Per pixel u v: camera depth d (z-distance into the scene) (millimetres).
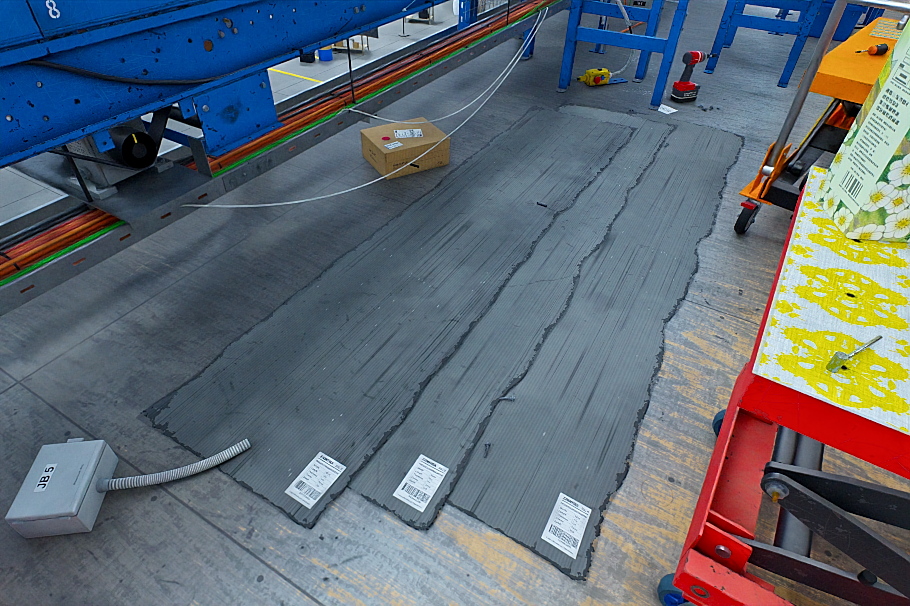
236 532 1034
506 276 1630
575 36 2677
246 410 1241
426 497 1089
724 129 2510
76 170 1081
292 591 956
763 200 1729
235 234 1789
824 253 682
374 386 1300
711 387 1329
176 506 1071
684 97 2734
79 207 1160
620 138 2391
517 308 1527
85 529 1021
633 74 3066
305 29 1313
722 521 821
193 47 1081
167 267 1649
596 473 1140
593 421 1241
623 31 3703
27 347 1387
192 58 1088
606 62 3219
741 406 563
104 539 1019
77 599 939
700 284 1635
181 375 1326
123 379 1313
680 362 1390
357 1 1432
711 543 827
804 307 603
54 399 1264
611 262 1705
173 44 1044
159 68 1037
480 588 965
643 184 2092
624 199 1996
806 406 521
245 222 1844
